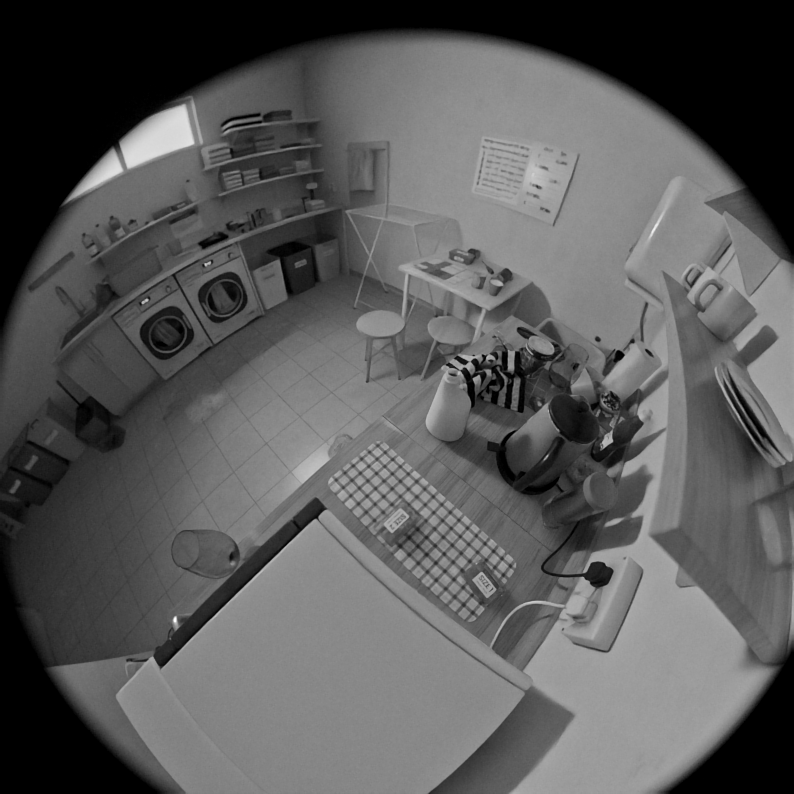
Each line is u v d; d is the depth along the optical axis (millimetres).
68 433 1147
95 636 739
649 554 300
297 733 157
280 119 963
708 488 101
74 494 1164
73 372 948
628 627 238
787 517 93
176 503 1311
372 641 217
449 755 156
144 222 991
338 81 770
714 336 250
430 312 2373
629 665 188
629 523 407
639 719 119
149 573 1068
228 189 1245
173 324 1763
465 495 572
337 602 233
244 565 238
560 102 479
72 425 1229
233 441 1561
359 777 137
